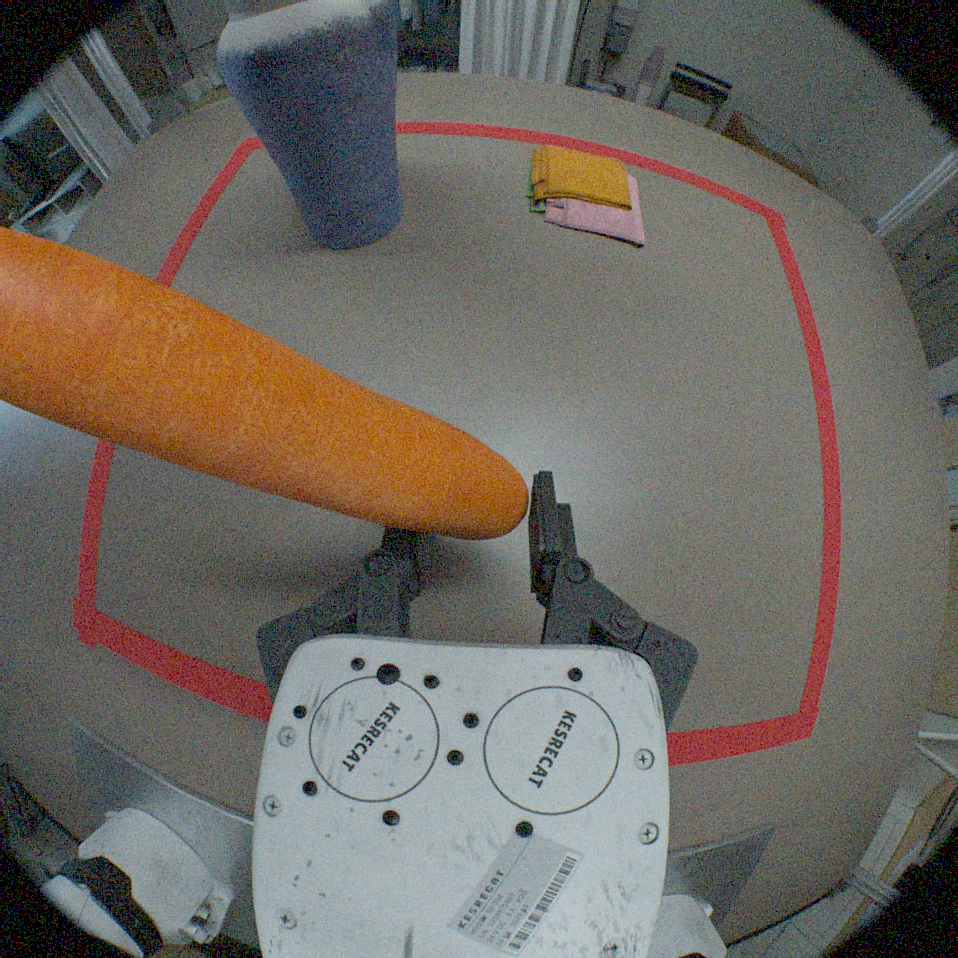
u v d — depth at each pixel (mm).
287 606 267
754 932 190
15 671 228
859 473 298
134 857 147
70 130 449
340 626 111
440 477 91
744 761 249
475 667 86
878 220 359
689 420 298
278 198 331
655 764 65
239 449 51
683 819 240
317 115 163
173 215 331
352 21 104
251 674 256
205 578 267
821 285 340
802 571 280
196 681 252
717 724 257
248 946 185
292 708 77
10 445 277
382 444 74
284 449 57
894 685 257
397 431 78
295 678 83
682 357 308
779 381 310
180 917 125
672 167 358
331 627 109
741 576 278
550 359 303
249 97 135
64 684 236
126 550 267
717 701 260
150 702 244
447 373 298
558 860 50
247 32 87
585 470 289
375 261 315
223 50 96
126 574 263
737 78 745
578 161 306
